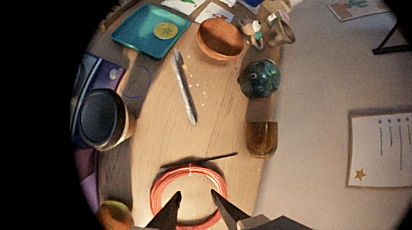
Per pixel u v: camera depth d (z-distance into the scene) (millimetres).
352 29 212
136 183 121
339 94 236
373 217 85
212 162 231
